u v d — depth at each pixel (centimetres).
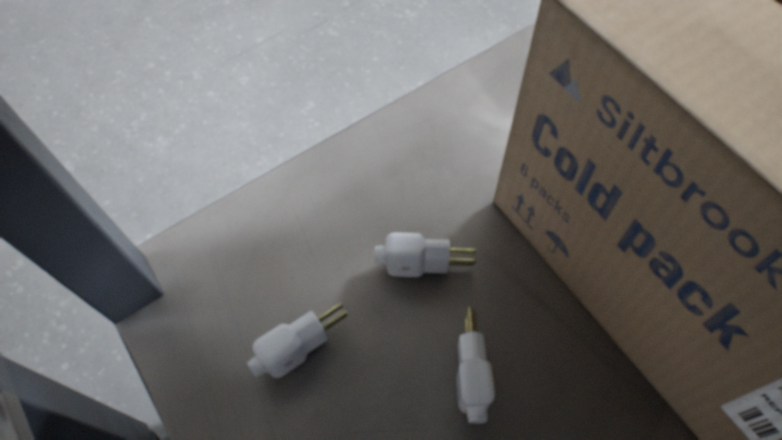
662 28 25.9
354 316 40.3
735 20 26.1
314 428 36.6
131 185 81.4
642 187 28.5
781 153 22.4
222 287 41.4
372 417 36.9
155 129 86.3
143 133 85.9
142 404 66.6
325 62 92.5
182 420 36.9
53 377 68.2
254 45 94.5
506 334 39.5
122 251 35.2
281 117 87.1
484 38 94.7
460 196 44.9
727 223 24.8
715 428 33.5
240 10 98.7
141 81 91.0
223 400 37.5
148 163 83.3
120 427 55.4
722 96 23.9
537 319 40.0
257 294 41.1
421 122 48.5
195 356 39.0
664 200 27.6
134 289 38.6
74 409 47.6
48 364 69.0
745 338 27.4
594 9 26.5
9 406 37.7
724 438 33.2
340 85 90.1
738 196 23.5
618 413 36.9
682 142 24.7
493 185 45.4
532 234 41.5
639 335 35.7
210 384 38.0
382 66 91.9
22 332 71.0
